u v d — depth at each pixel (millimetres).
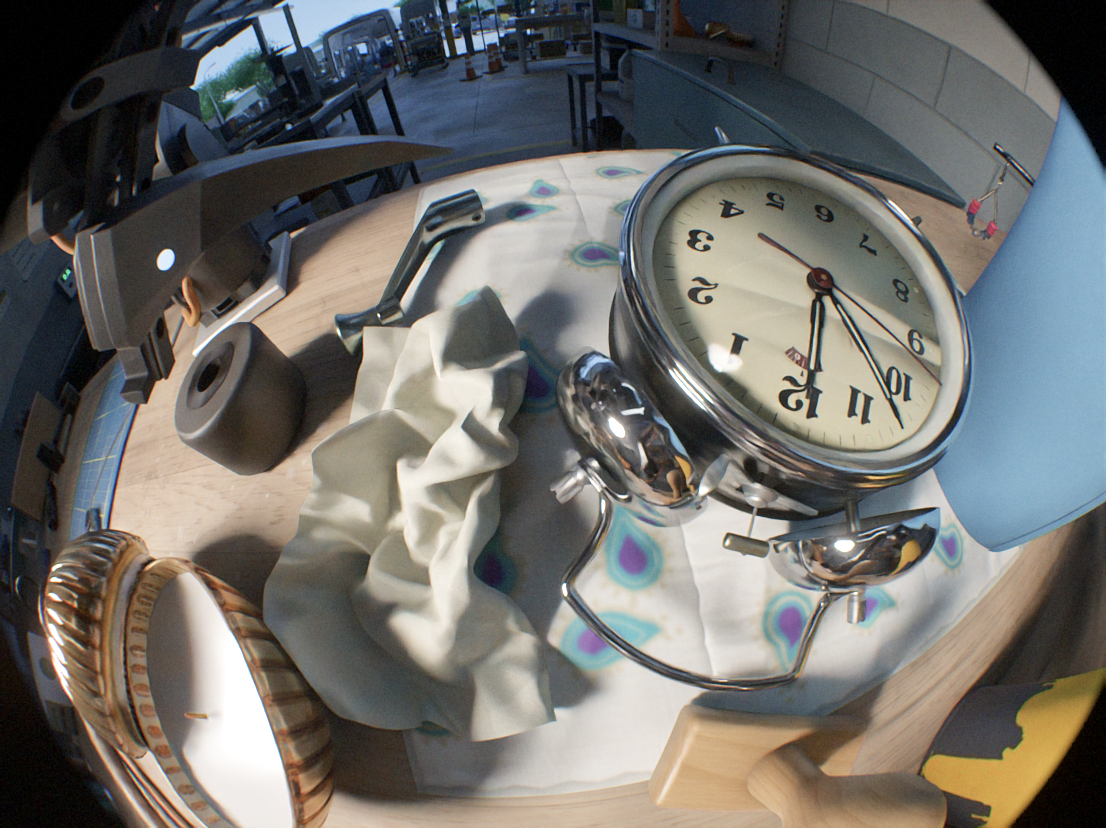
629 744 79
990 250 186
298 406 130
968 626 72
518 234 173
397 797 71
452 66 4663
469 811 70
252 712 53
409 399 116
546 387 131
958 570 83
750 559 100
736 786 57
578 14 2641
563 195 188
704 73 474
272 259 183
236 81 5733
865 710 71
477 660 87
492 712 75
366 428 100
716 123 471
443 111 2810
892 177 306
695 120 531
